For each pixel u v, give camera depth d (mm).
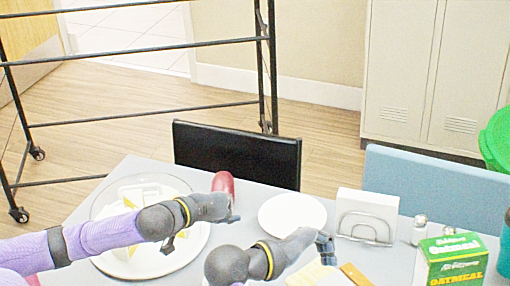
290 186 1850
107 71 3955
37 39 3806
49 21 3877
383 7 2638
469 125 2787
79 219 1688
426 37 2637
